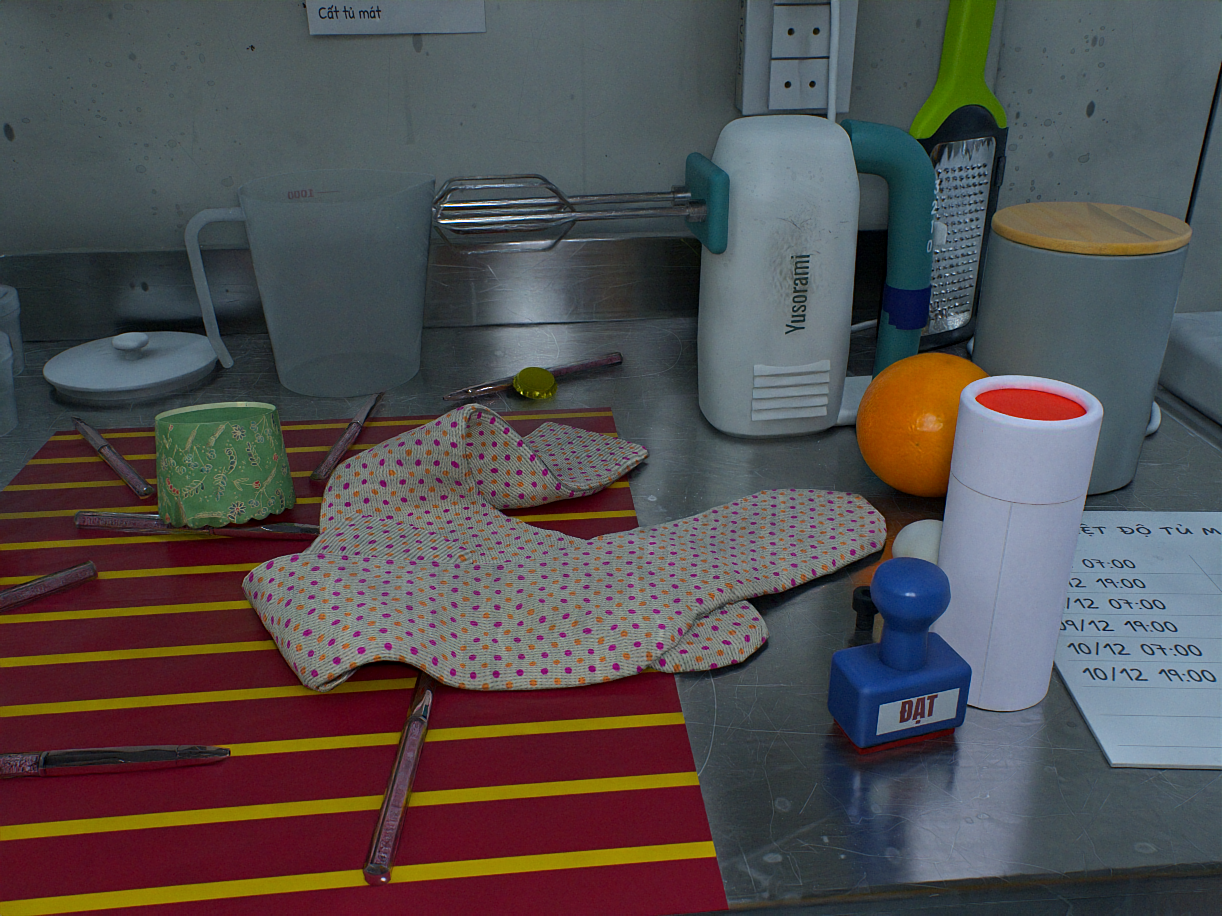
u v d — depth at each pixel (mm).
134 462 658
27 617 509
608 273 878
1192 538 563
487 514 576
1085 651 475
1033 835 382
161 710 446
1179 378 871
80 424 691
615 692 454
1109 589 520
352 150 858
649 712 442
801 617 504
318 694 454
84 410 734
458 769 413
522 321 889
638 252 873
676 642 467
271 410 592
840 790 402
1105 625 493
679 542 540
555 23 832
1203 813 392
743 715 441
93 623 504
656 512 597
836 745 424
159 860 374
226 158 852
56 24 802
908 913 364
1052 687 457
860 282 902
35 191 849
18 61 810
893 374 587
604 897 357
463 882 364
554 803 396
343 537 540
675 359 815
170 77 823
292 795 401
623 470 630
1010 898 366
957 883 364
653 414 721
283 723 438
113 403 745
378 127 852
